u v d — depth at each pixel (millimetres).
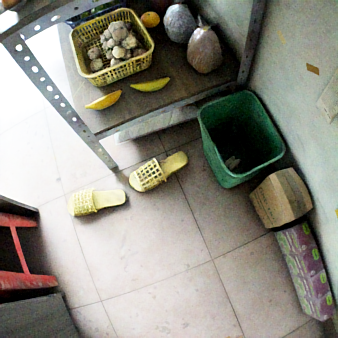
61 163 1104
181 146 1075
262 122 821
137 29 864
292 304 849
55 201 1057
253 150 969
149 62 829
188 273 933
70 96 1201
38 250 1003
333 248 643
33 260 992
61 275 966
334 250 638
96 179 1068
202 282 918
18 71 1306
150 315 897
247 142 993
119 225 1007
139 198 1030
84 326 897
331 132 510
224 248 947
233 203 992
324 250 706
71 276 963
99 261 973
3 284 631
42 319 663
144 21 858
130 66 790
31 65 444
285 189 715
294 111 640
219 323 864
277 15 493
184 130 1094
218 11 771
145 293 924
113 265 964
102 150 903
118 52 782
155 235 984
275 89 688
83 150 1111
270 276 896
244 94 820
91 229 1011
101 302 925
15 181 1102
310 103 550
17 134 1174
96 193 1032
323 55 417
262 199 855
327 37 374
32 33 377
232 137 1063
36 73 471
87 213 1008
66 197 1058
